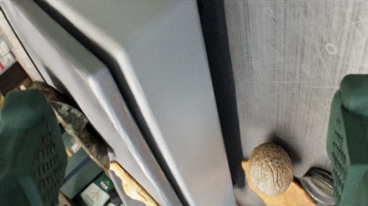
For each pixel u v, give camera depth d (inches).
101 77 6.31
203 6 8.24
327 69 6.63
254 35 7.59
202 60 8.23
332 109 4.39
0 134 3.88
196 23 7.45
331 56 6.33
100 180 89.22
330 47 6.21
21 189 3.14
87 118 10.54
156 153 9.52
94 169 100.18
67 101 9.95
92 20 6.82
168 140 8.66
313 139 8.56
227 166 12.38
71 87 8.66
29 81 84.08
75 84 7.74
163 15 6.72
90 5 7.14
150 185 10.12
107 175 90.18
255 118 10.01
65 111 9.68
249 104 9.73
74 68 6.53
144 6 6.89
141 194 13.05
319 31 6.16
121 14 6.82
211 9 8.10
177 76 7.78
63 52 6.72
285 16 6.54
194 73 8.22
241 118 10.65
